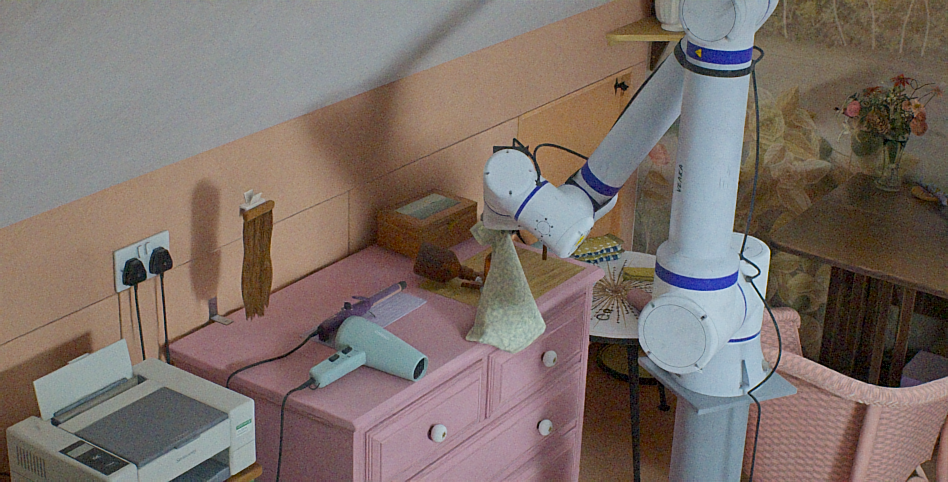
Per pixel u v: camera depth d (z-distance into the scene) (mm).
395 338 3219
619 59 4706
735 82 2733
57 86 2252
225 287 3455
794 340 4025
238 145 3371
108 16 2089
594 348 5094
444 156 4049
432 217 3771
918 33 4315
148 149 2969
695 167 2799
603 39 4593
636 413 4269
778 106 4642
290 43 2826
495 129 4222
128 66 2368
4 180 2569
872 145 4501
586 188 3102
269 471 3264
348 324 3241
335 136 3647
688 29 2700
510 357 3497
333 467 3144
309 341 3353
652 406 4748
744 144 4748
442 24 3464
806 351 4840
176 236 3280
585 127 4701
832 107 4540
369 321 3257
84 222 3047
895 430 3558
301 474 3208
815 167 4631
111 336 3191
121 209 3123
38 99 2257
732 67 2718
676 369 2927
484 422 3507
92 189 3012
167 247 3249
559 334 3661
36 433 2847
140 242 3179
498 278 3365
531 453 3737
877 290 4554
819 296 4755
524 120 4396
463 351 3337
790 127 4640
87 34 2109
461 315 3498
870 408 3448
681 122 2807
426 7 3201
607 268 4508
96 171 2891
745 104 2776
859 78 4462
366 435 3114
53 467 2802
